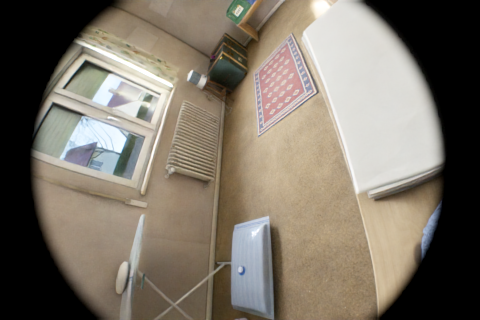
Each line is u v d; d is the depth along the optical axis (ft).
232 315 4.645
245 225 5.165
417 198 0.679
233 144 7.773
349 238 3.007
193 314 5.098
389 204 0.773
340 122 1.026
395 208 0.746
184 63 9.502
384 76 0.862
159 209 5.843
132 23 8.335
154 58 7.276
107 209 4.915
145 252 5.080
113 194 5.170
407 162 0.686
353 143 0.925
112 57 6.381
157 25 9.292
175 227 5.923
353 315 2.468
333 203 3.468
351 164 0.902
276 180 4.971
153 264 5.073
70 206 4.343
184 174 6.696
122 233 4.914
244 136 7.199
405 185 0.681
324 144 4.057
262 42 8.674
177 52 9.527
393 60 0.829
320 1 5.695
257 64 8.315
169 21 9.147
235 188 6.557
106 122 6.160
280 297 3.701
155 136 7.154
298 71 5.593
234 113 8.697
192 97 8.829
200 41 10.234
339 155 3.670
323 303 2.949
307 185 4.104
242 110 8.079
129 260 4.440
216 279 5.780
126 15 8.291
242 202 5.944
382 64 0.883
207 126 7.997
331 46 1.249
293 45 6.271
